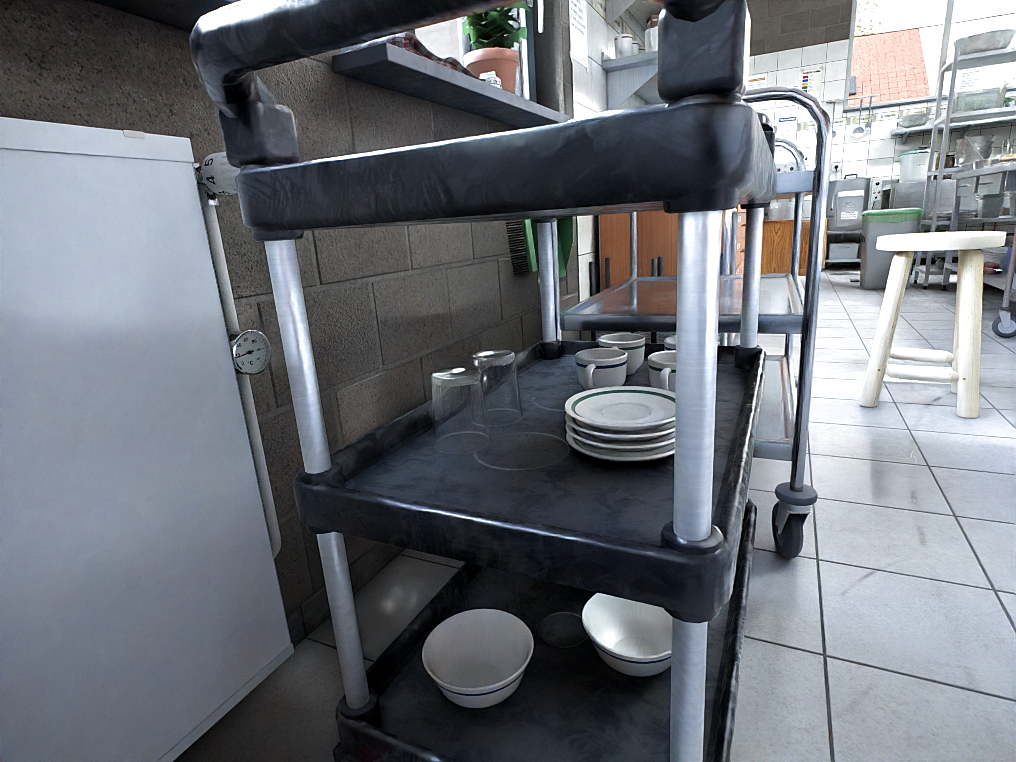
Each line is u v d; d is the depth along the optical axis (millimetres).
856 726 821
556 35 2072
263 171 468
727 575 409
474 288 1595
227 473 702
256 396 951
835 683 898
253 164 483
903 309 3896
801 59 6403
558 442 703
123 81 734
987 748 776
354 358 1164
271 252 512
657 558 406
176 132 801
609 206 404
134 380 594
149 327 604
